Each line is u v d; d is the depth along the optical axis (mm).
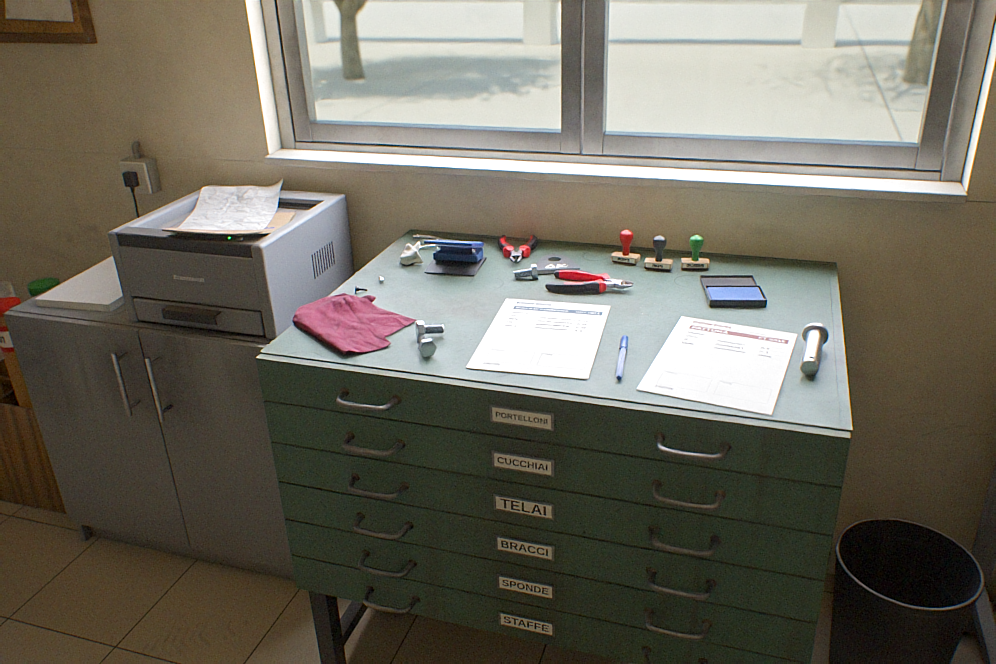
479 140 2025
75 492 2264
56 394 2117
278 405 1543
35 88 2295
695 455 1262
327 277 2040
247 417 1942
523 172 1926
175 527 2195
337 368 1463
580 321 1589
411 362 1469
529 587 1538
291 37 2063
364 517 1595
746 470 1295
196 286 1860
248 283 1810
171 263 1854
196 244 1812
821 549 1315
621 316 1612
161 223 2001
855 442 1987
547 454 1401
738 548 1362
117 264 1905
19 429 2390
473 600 1603
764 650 1433
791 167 1826
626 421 1327
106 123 2271
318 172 2130
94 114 2270
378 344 1530
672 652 1502
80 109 2278
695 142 1869
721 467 1306
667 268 1803
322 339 1541
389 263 1903
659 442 1295
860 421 1961
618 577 1466
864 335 1871
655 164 1916
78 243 2488
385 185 2086
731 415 1282
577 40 1853
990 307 1763
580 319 1597
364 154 2113
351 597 1706
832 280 1729
